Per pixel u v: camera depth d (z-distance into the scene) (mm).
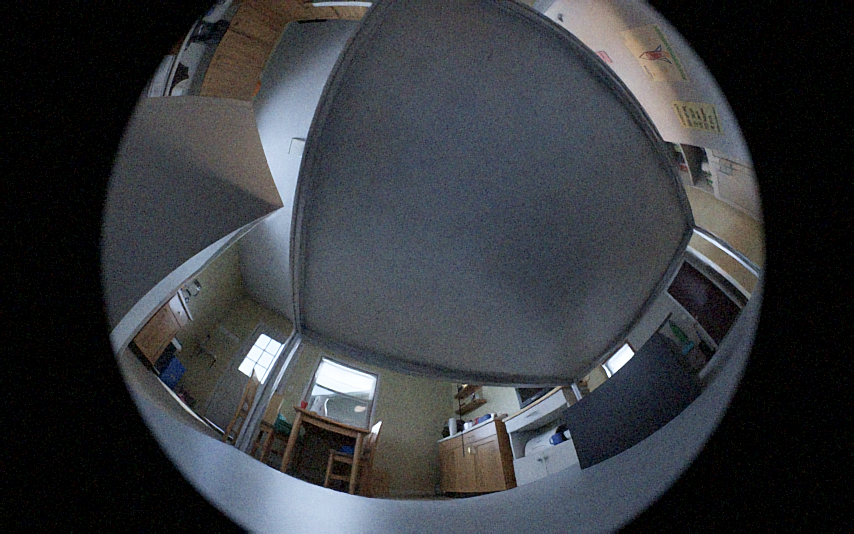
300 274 531
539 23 201
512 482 842
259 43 638
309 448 1415
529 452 1011
